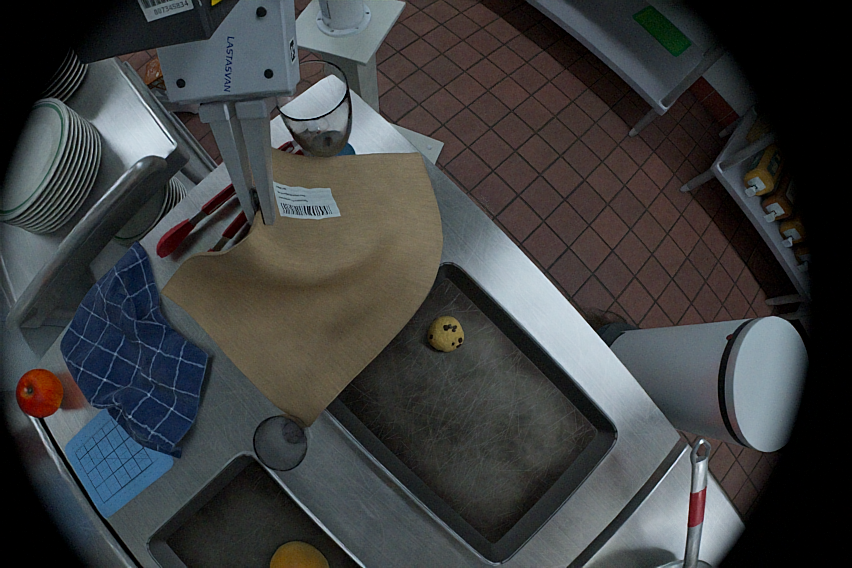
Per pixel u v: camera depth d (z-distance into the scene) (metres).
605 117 1.481
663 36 1.270
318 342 0.426
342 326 0.427
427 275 0.420
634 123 1.481
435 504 0.400
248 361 0.430
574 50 1.540
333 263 0.349
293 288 0.422
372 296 0.429
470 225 0.460
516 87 1.494
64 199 0.493
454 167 1.431
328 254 0.347
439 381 0.431
